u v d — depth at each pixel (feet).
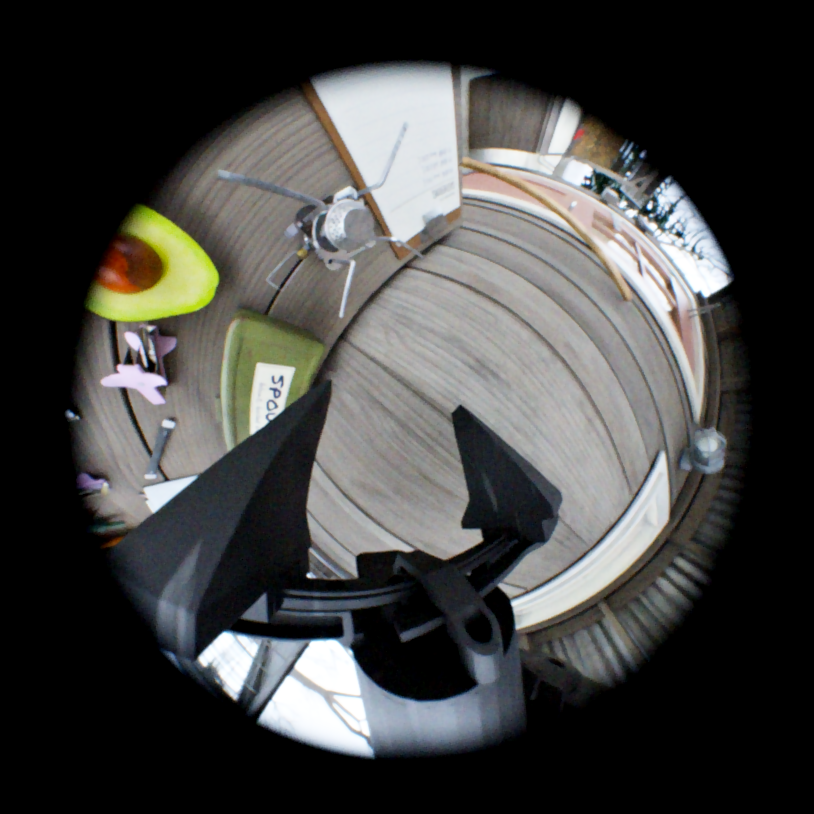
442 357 0.629
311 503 0.952
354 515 0.774
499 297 0.509
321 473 0.829
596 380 0.351
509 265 0.471
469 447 0.243
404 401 0.655
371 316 0.717
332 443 0.806
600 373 0.345
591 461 0.377
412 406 0.647
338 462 0.801
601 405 0.342
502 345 0.552
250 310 0.178
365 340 0.727
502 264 0.485
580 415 0.422
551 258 0.325
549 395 0.491
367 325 0.724
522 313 0.483
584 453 0.404
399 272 0.666
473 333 0.586
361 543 0.820
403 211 0.226
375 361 0.712
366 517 0.747
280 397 0.389
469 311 0.582
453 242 0.550
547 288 0.414
